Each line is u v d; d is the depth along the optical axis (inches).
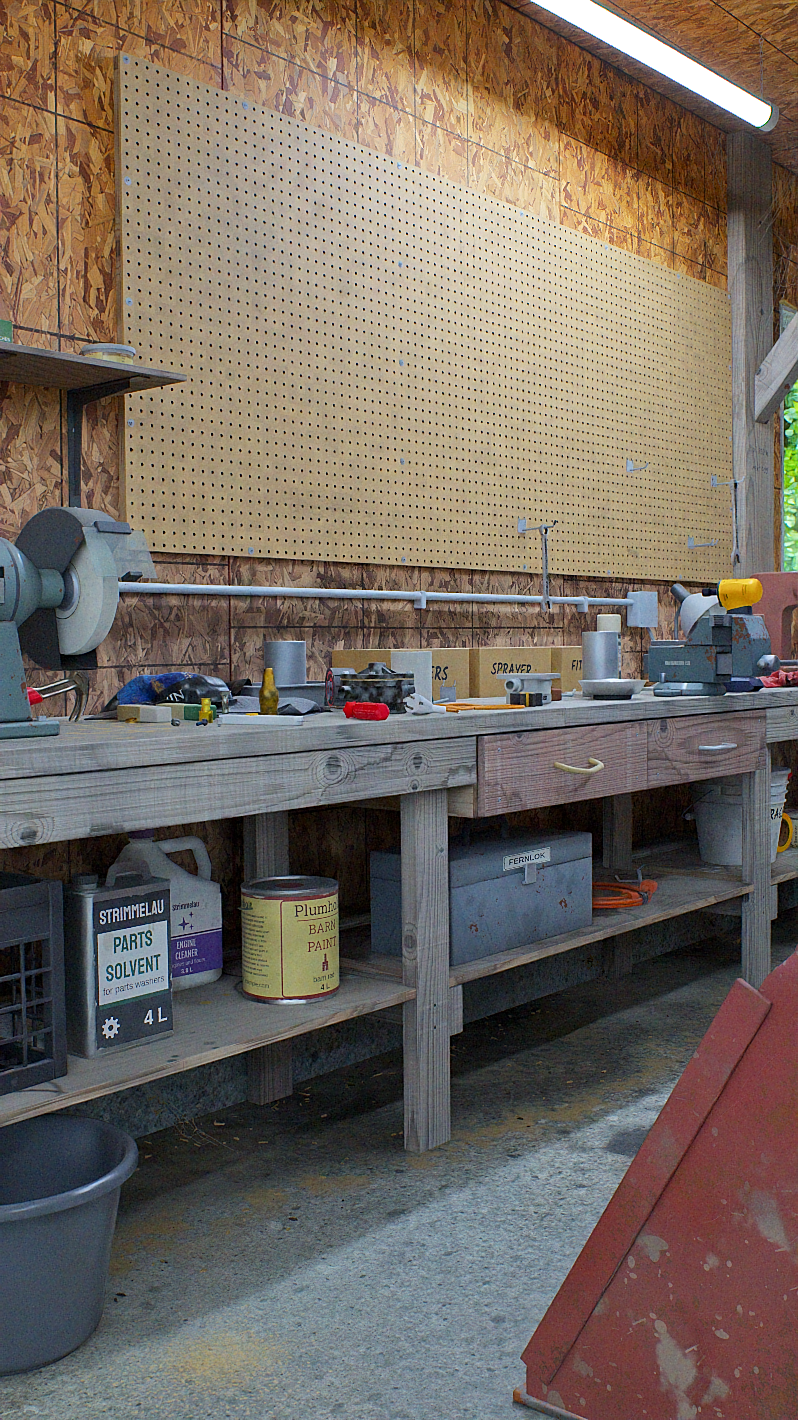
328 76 118.35
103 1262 68.80
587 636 124.07
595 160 150.60
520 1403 63.31
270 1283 75.88
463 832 107.98
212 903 95.94
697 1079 56.30
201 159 106.32
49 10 96.56
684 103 163.85
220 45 108.87
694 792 146.44
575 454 146.79
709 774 122.24
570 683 134.53
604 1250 59.61
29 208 95.76
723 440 172.16
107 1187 66.54
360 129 121.59
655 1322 58.41
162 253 103.61
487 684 124.65
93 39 99.52
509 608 139.94
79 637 80.38
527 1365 62.61
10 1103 71.23
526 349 139.64
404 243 124.89
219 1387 65.06
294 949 90.39
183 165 104.97
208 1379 65.79
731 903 139.18
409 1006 95.24
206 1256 79.35
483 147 135.25
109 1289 75.25
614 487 152.84
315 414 116.54
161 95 103.17
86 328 99.70
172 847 95.60
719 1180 56.16
